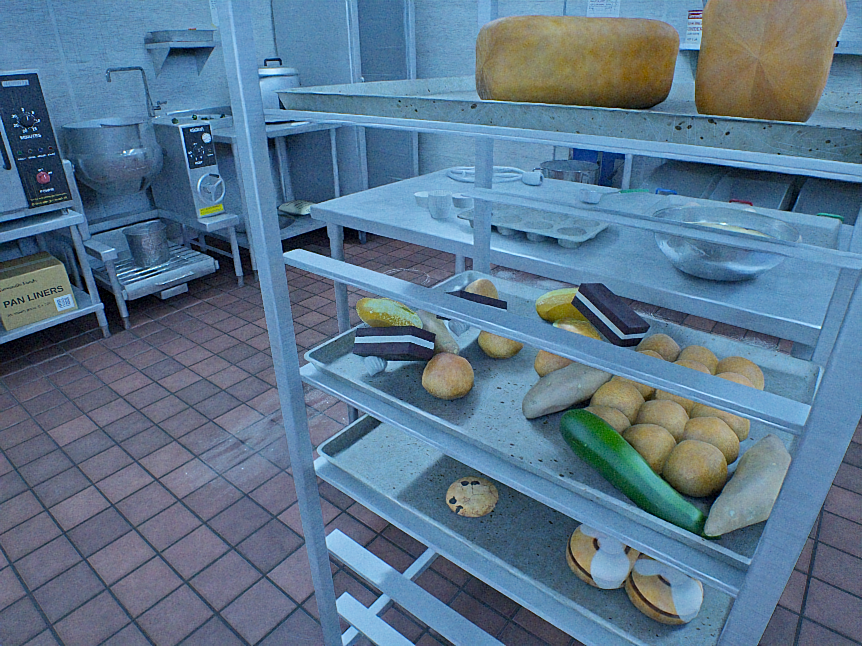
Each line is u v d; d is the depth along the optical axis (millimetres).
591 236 1241
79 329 2875
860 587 1433
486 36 590
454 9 3962
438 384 749
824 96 671
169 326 2897
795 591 1432
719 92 450
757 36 419
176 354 2631
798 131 352
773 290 1032
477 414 737
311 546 967
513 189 1779
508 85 583
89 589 1458
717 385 457
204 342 2738
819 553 1540
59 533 1632
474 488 854
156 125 3034
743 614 454
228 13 583
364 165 3753
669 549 534
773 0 405
